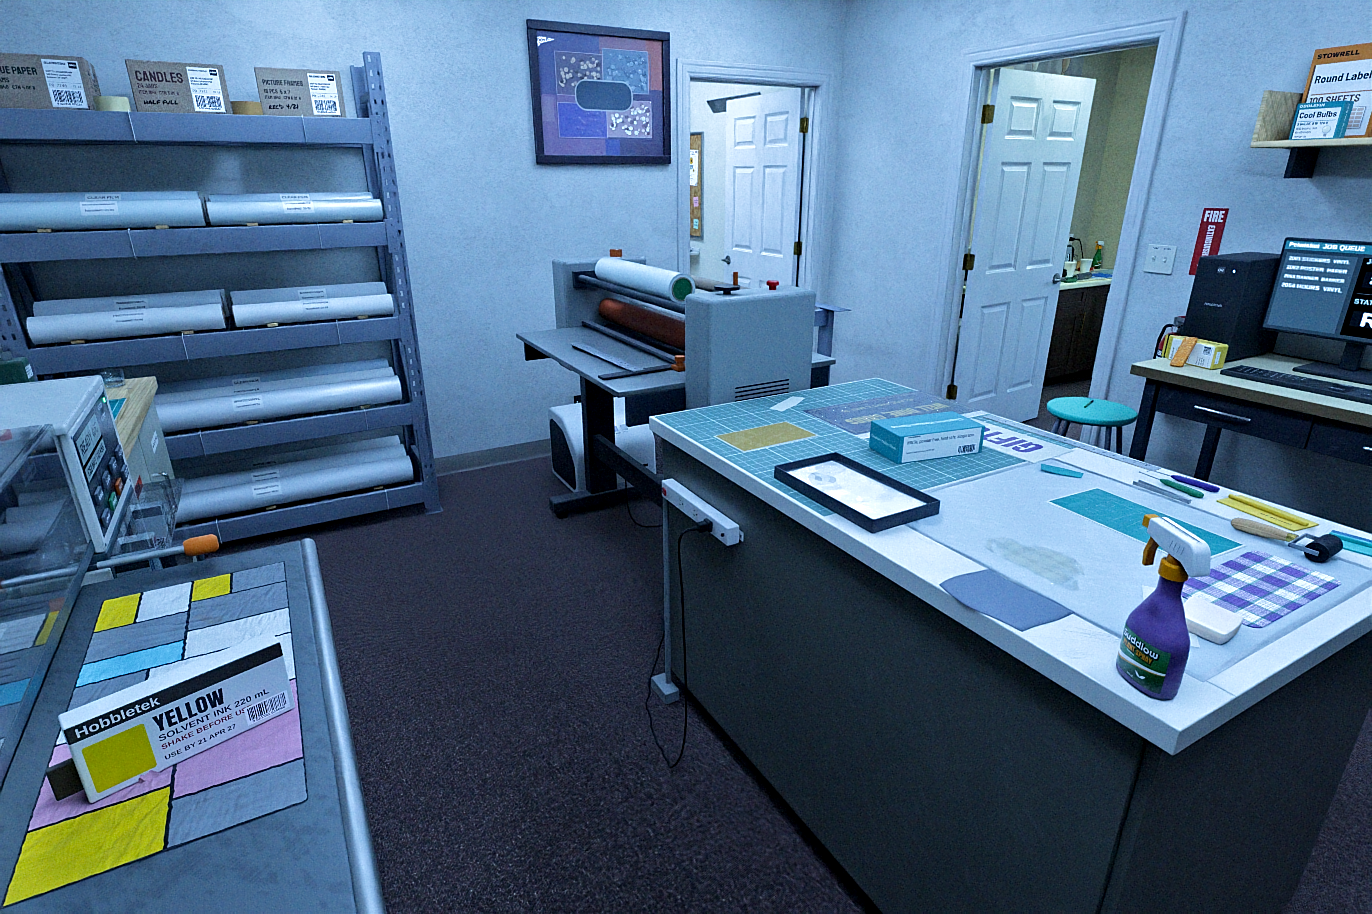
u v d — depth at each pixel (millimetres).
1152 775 975
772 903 1661
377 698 2320
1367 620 1139
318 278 3472
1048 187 4251
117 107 2586
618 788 1975
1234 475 2997
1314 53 2501
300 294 3194
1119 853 1040
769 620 1745
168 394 3101
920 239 4202
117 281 3110
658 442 4529
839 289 4872
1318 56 2492
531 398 4177
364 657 2518
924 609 1282
